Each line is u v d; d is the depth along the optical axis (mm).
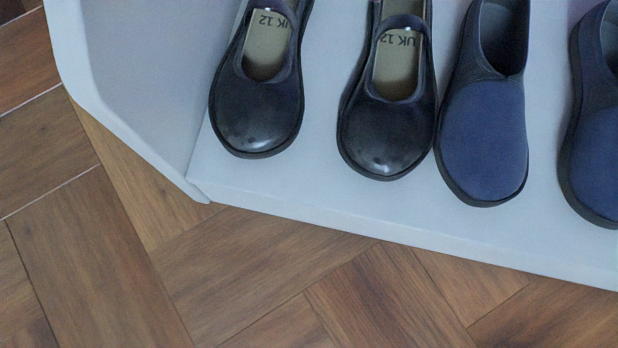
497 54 372
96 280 427
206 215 444
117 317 417
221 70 364
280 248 434
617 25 376
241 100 341
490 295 419
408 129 334
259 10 382
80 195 452
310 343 409
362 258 430
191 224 442
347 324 413
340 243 435
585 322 411
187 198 450
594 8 360
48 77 491
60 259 433
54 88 487
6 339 412
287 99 345
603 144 324
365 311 416
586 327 409
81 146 467
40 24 511
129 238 438
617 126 319
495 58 371
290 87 350
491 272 425
